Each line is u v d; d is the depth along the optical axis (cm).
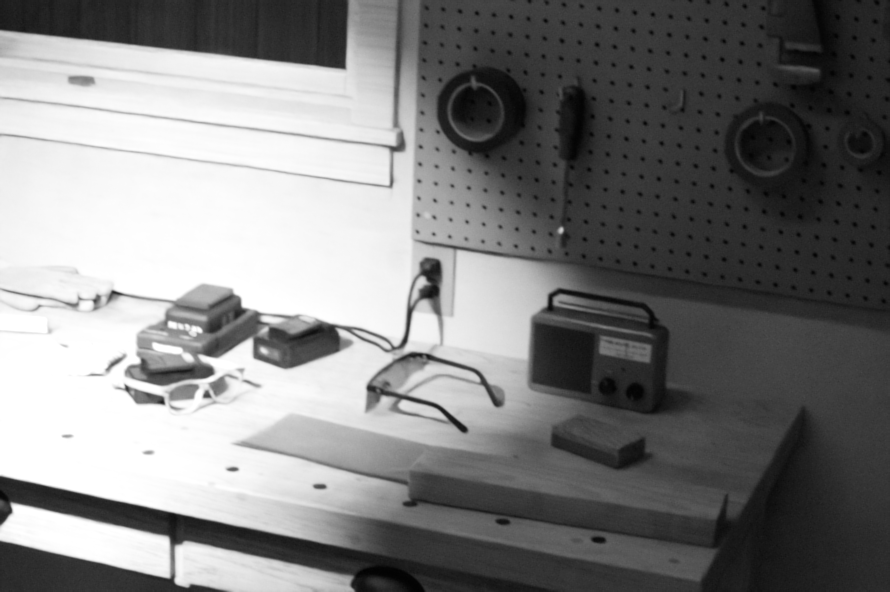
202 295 297.1
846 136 268.8
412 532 242.4
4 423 266.0
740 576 285.8
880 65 267.5
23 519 269.5
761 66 273.2
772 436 274.0
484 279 298.9
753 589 290.2
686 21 275.1
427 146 293.7
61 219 321.7
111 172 316.1
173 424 268.7
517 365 296.4
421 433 269.7
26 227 324.5
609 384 279.6
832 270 277.7
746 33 272.7
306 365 292.5
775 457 268.1
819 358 284.3
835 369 283.9
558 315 282.6
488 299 299.6
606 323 280.2
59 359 288.1
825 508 290.2
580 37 281.0
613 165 284.6
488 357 299.1
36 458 258.9
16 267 319.0
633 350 278.2
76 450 258.6
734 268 282.6
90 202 318.9
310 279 309.0
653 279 289.7
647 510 240.1
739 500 253.0
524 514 244.7
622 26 278.5
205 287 300.7
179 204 313.4
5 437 261.5
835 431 286.4
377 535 244.2
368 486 252.3
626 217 286.1
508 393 285.4
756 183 274.1
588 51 281.2
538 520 244.8
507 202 291.7
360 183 301.6
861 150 271.6
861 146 271.5
